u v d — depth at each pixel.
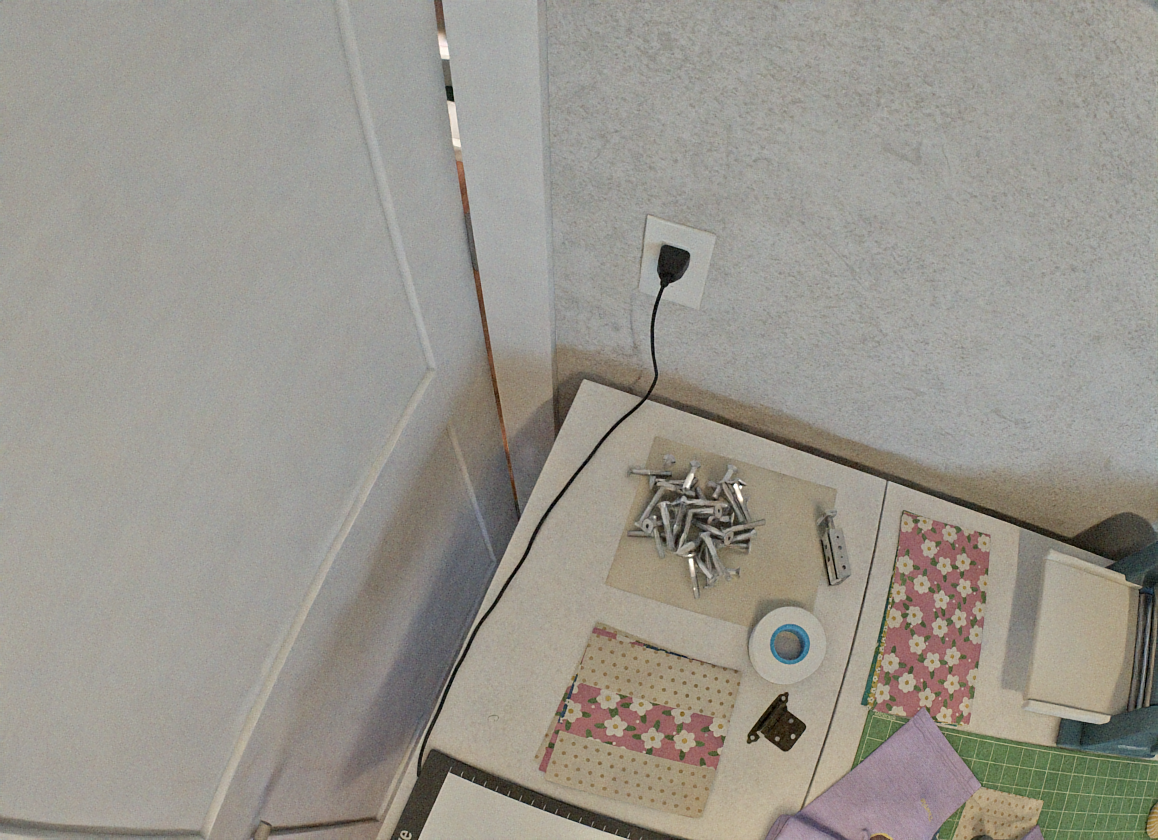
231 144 0.382
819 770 0.618
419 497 0.934
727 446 0.814
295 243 0.494
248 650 0.588
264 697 0.623
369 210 0.581
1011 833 0.545
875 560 0.737
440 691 1.330
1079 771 0.570
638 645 0.693
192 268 0.390
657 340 0.828
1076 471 0.689
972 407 0.692
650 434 0.823
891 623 0.693
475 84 0.574
